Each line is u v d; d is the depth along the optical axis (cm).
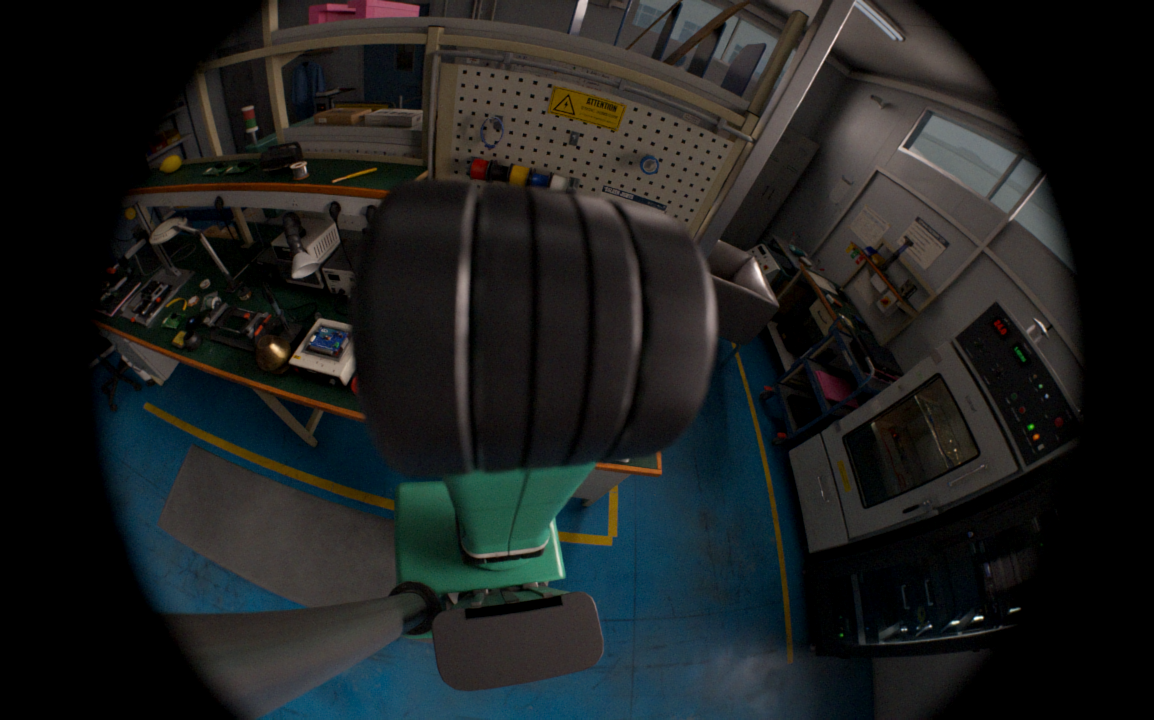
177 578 61.0
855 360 162.2
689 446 194.1
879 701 98.0
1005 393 68.4
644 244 7.7
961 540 71.5
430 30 48.5
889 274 193.8
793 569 157.8
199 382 116.3
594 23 217.5
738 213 346.9
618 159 79.3
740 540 163.2
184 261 78.4
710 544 157.9
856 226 228.8
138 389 90.3
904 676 93.9
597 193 88.4
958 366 93.2
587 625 29.2
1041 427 50.2
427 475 8.2
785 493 191.3
